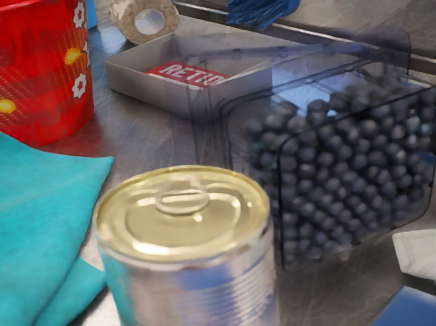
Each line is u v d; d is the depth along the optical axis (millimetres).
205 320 278
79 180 470
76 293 378
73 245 417
